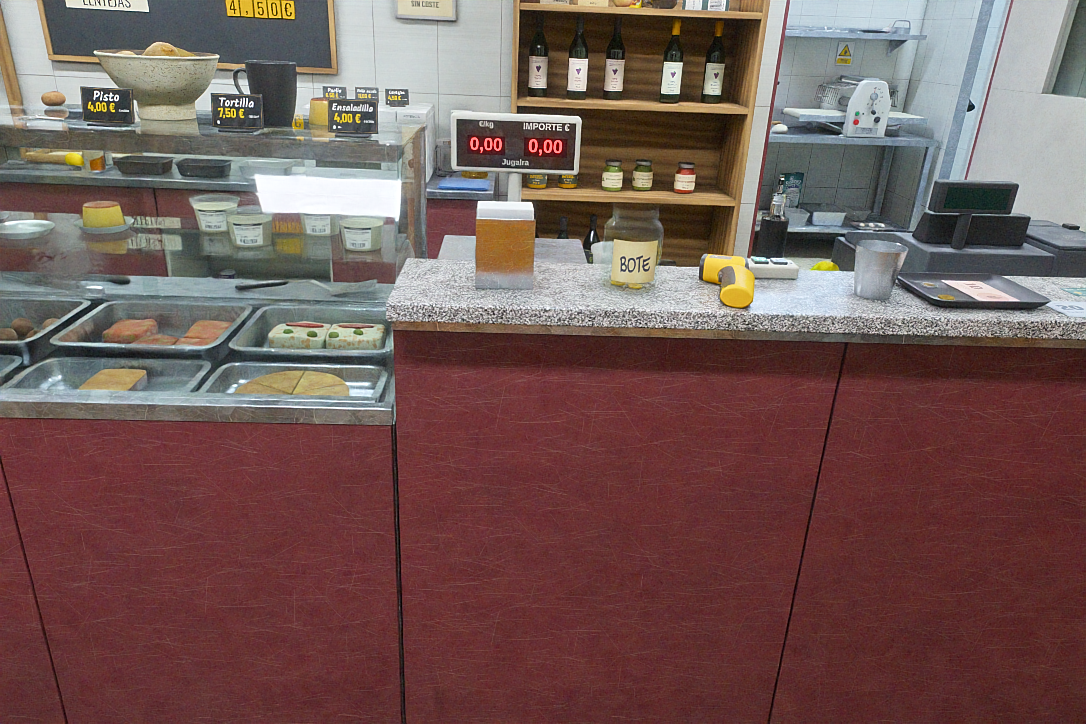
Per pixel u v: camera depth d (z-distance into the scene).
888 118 5.379
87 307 1.776
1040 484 1.345
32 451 1.268
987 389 1.271
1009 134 3.120
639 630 1.447
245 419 1.254
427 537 1.355
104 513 1.317
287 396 1.281
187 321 1.775
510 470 1.307
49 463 1.278
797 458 1.312
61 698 1.478
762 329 1.169
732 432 1.290
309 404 1.257
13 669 1.441
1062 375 1.264
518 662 1.470
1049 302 1.213
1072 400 1.283
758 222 5.624
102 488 1.299
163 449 1.273
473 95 3.189
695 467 1.314
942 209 1.503
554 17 3.066
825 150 5.987
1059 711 1.551
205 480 1.298
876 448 1.309
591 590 1.409
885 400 1.274
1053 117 2.892
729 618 1.442
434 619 1.425
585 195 3.016
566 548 1.372
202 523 1.331
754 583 1.412
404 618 1.422
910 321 1.170
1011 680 1.517
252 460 1.286
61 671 1.446
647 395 1.259
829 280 1.330
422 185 1.685
